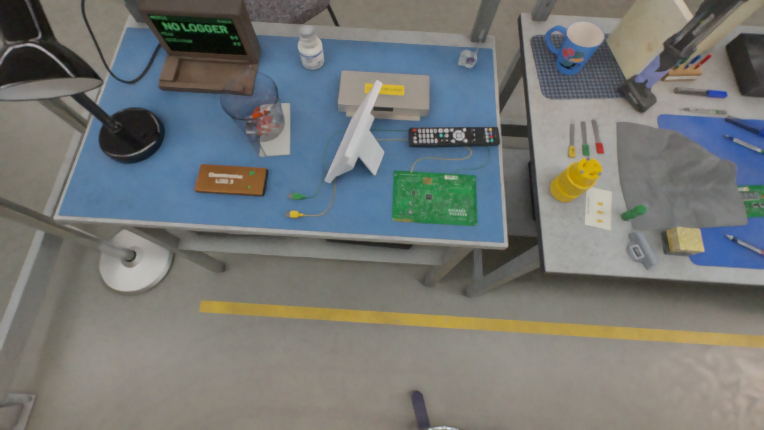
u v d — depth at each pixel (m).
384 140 0.977
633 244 0.884
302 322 1.679
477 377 1.609
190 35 0.964
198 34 0.959
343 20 2.278
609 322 1.693
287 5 1.716
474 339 1.662
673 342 1.667
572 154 0.964
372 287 1.735
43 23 0.604
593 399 1.585
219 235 1.348
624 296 1.733
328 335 1.661
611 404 1.579
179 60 1.032
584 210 0.917
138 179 0.932
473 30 1.067
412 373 1.612
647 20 0.951
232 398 1.572
